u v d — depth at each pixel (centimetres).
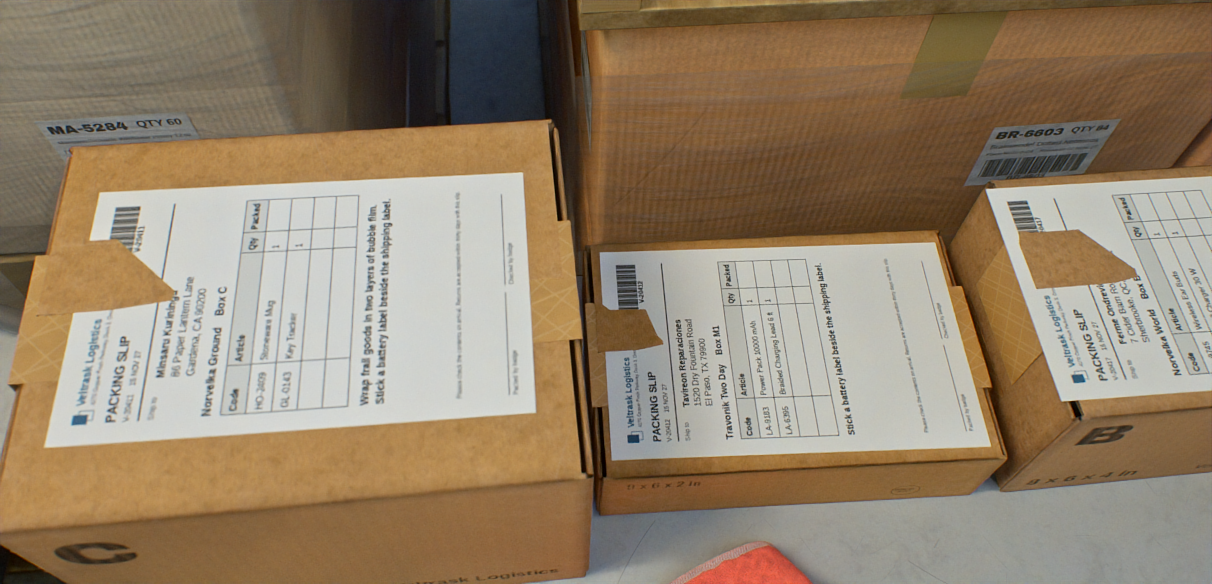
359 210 50.8
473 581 56.0
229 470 43.4
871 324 60.3
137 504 42.5
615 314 60.1
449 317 47.7
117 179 51.4
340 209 50.8
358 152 52.8
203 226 50.0
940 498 61.5
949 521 60.7
